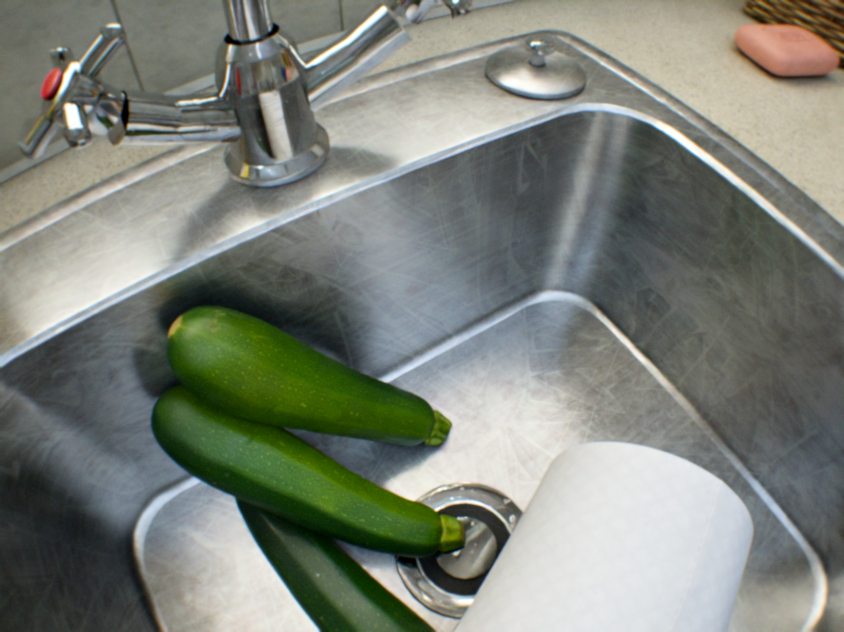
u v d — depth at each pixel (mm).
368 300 331
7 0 220
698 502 219
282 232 258
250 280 266
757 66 376
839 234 253
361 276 312
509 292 420
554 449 365
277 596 304
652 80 344
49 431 243
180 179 272
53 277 231
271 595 305
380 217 289
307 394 269
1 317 217
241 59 217
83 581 238
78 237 247
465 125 298
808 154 303
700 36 401
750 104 335
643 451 242
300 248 271
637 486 228
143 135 208
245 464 262
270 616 297
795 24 409
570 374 400
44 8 234
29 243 246
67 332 219
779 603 293
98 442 274
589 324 428
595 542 213
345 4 349
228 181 269
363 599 266
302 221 260
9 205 270
